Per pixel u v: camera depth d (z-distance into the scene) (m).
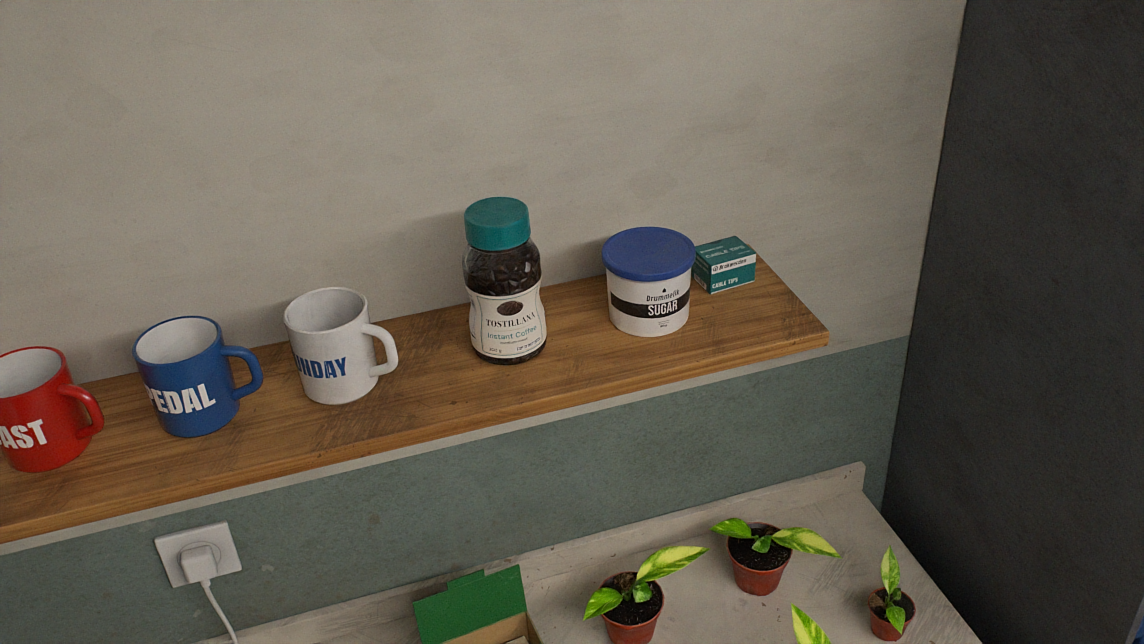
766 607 1.365
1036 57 1.065
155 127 0.950
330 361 0.975
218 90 0.951
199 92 0.946
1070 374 1.115
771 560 1.352
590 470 1.362
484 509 1.338
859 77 1.167
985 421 1.285
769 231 1.244
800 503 1.510
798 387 1.403
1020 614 1.298
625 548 1.441
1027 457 1.218
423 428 0.977
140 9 0.893
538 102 1.058
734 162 1.174
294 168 1.013
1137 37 0.934
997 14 1.109
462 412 0.992
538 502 1.363
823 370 1.401
